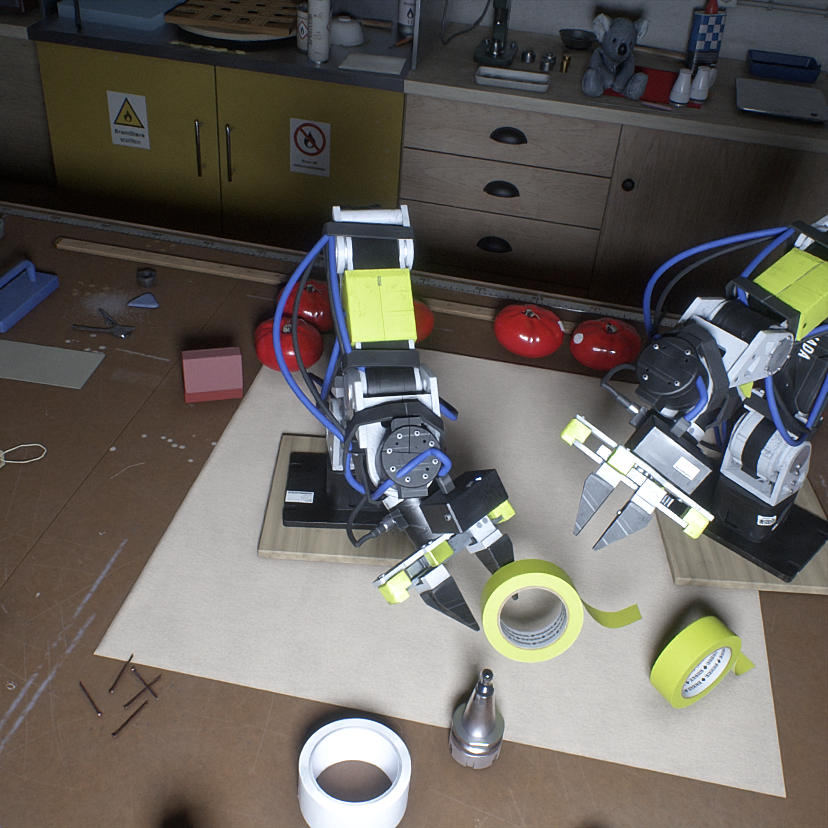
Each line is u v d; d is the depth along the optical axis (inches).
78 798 34.22
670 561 45.50
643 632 42.29
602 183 104.79
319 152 109.82
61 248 66.64
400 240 38.91
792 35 114.66
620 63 102.60
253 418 52.70
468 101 101.66
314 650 40.22
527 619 42.43
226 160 112.92
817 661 41.71
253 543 45.00
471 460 51.10
